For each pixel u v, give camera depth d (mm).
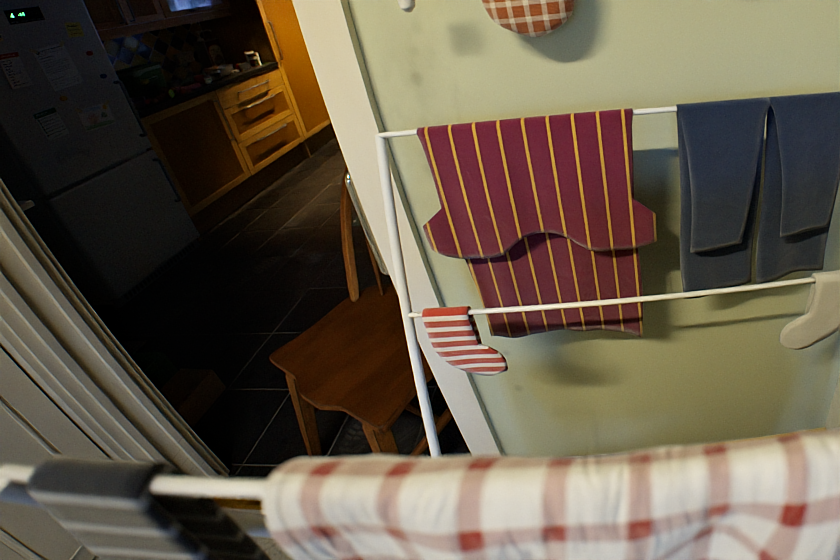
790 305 795
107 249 1884
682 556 171
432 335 537
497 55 575
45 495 137
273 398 1480
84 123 1825
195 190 2517
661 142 641
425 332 753
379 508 141
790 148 540
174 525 149
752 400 910
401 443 1328
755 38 586
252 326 1829
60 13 1730
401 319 1284
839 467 146
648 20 568
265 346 1718
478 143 518
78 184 1793
